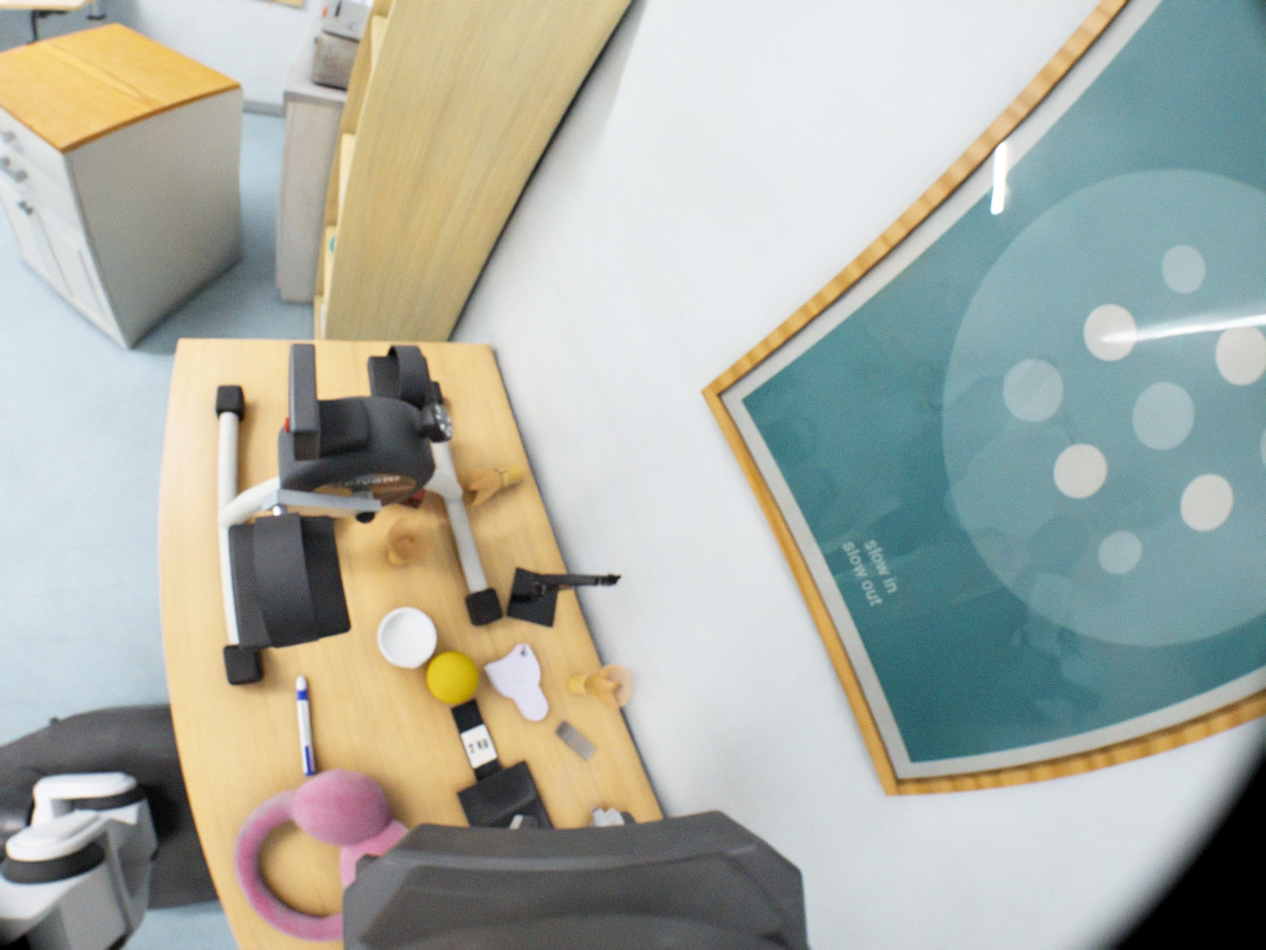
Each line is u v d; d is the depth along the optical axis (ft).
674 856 0.194
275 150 6.430
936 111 0.825
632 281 1.881
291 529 0.802
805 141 1.181
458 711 1.468
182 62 2.864
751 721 1.237
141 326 3.430
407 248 2.684
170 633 1.079
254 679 1.091
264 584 0.684
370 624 1.551
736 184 1.419
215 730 0.959
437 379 2.562
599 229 2.070
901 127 0.918
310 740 1.108
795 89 1.185
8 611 1.472
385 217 2.409
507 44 1.791
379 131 1.937
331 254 3.902
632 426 1.875
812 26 1.092
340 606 0.872
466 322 3.470
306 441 0.868
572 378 2.251
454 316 3.477
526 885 0.171
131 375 3.247
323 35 2.818
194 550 1.322
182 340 1.789
